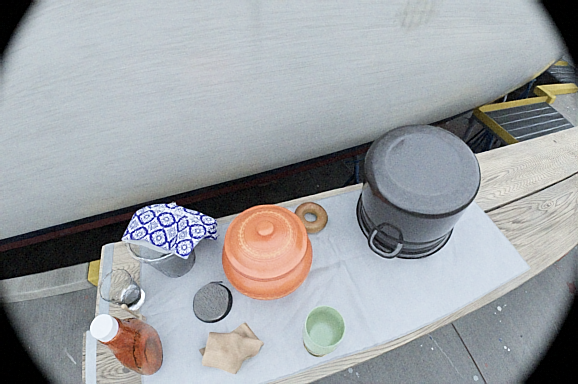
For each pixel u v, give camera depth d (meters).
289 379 0.552
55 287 1.210
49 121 0.626
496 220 0.827
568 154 1.060
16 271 2.870
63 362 1.045
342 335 0.513
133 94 0.663
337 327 0.562
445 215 0.533
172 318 0.634
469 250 0.756
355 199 0.887
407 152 0.619
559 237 0.773
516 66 1.276
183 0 0.543
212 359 0.555
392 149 0.631
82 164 0.778
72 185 0.838
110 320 0.419
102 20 0.511
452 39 0.907
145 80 0.647
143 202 1.132
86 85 0.598
